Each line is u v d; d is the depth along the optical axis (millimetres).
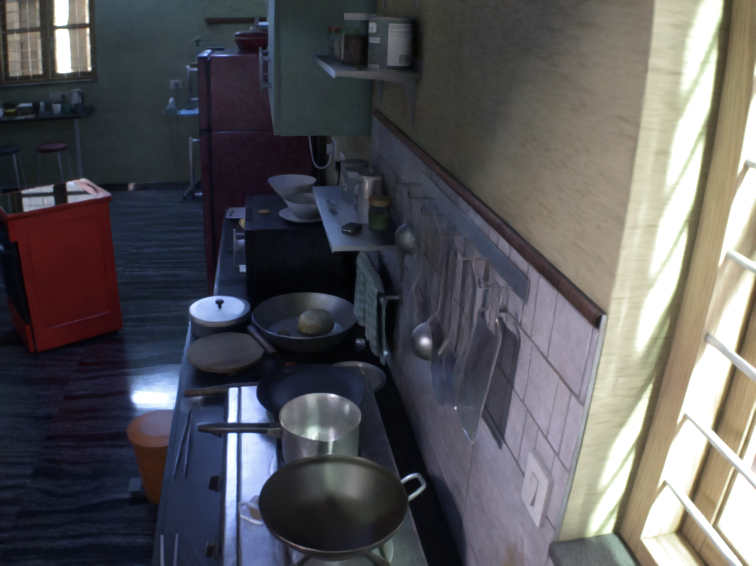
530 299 920
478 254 1134
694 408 738
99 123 6434
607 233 715
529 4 881
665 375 767
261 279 2366
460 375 1121
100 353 3611
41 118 5797
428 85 1446
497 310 942
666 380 765
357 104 2152
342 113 2156
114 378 3378
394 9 1764
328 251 2368
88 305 3657
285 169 3549
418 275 1445
